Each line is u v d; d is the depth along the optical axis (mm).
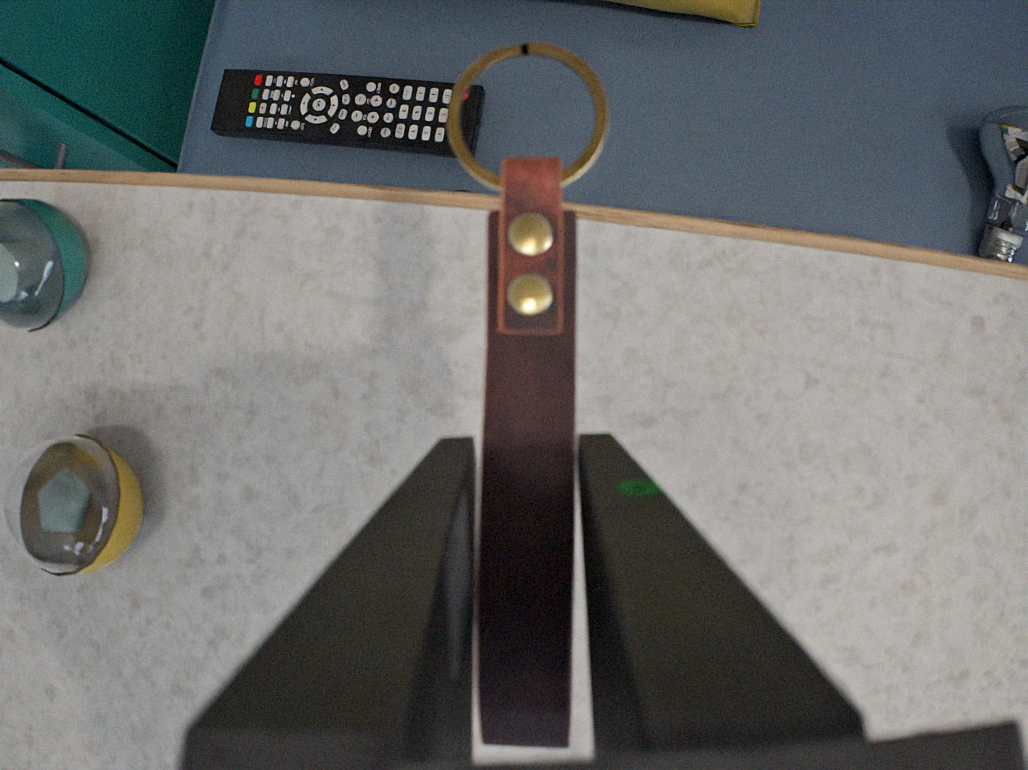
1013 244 487
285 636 80
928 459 251
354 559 99
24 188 294
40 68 525
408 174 565
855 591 252
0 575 289
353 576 94
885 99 527
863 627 251
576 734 261
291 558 275
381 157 568
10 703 287
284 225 280
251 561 276
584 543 143
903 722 248
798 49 535
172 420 282
